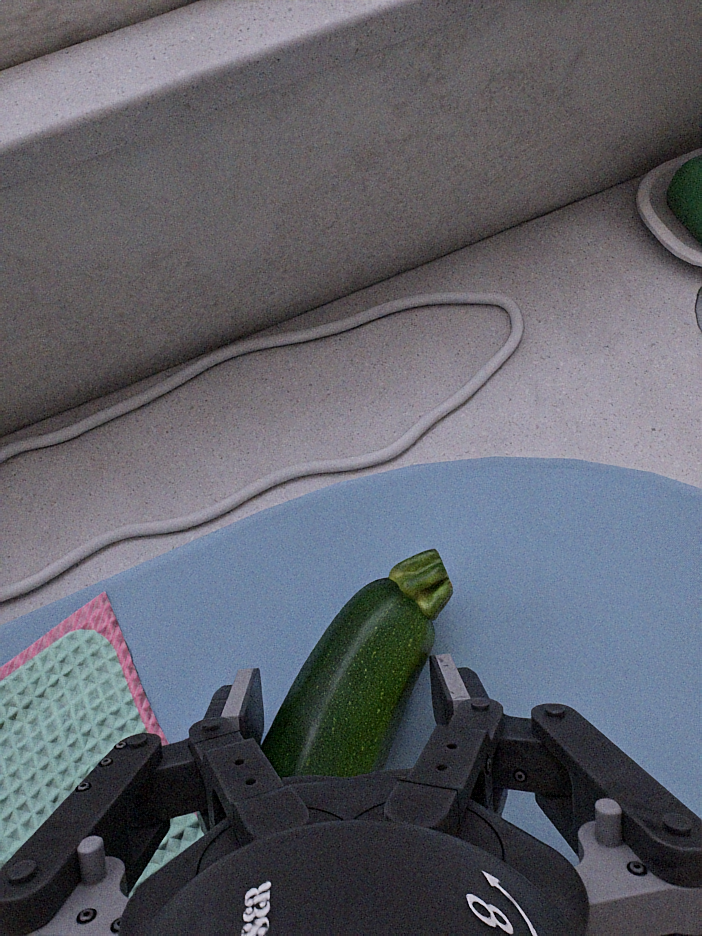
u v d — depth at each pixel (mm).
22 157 231
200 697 239
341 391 370
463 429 356
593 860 126
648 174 399
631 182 415
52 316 315
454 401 355
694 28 330
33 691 242
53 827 137
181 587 255
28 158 232
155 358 374
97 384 372
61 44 244
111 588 257
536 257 397
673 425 348
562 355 369
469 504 260
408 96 292
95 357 352
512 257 398
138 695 239
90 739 234
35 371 343
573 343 372
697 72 359
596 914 116
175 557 260
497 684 233
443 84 295
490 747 157
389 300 392
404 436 349
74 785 228
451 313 385
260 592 252
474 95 308
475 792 152
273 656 242
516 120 333
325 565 255
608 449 345
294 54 241
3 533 350
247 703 191
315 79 266
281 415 367
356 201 334
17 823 226
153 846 162
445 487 264
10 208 259
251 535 261
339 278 382
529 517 256
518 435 352
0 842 224
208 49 237
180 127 260
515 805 218
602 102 348
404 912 76
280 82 248
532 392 361
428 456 351
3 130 228
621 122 368
